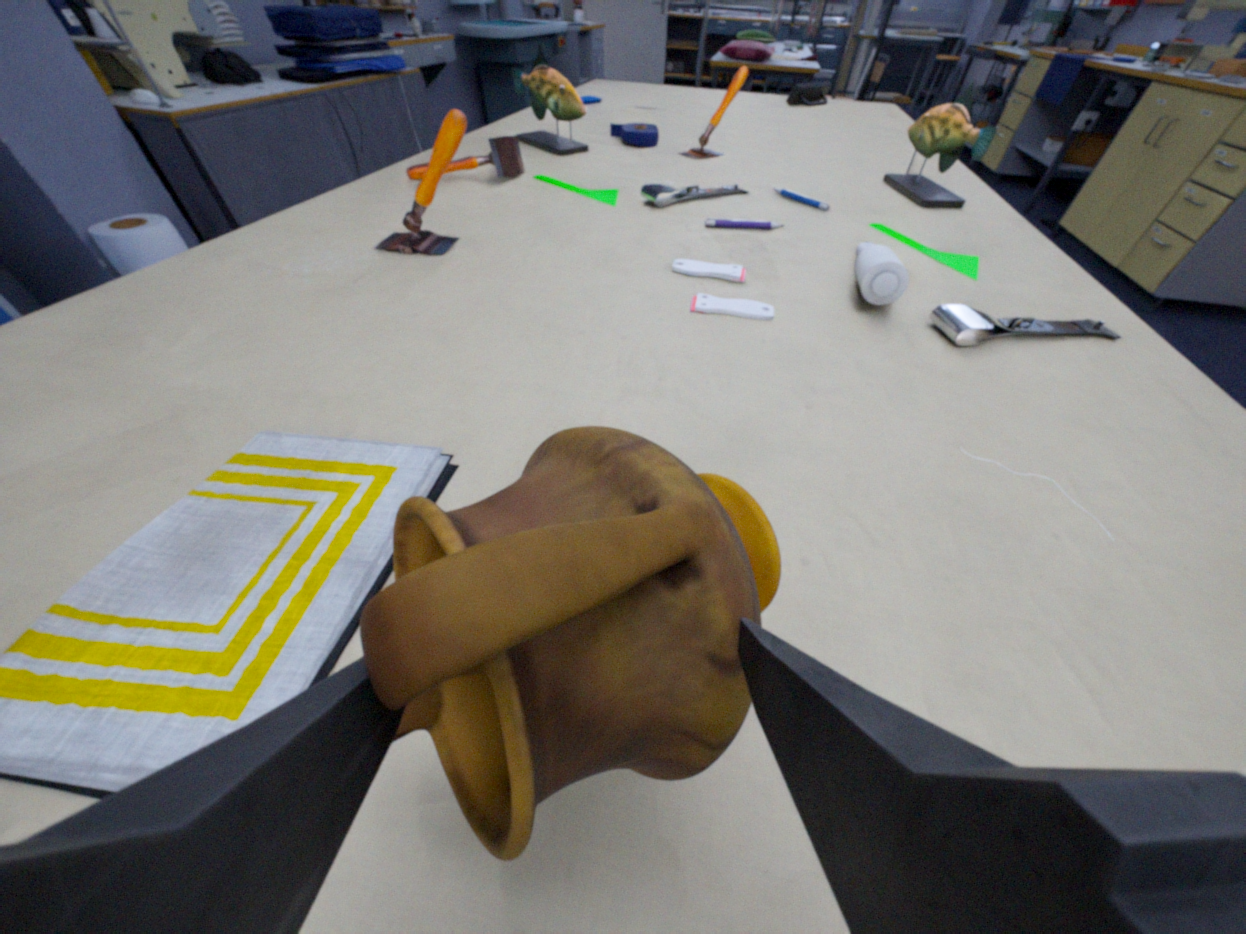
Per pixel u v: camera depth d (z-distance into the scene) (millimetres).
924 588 315
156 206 1504
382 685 79
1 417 391
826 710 83
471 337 513
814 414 444
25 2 1184
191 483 350
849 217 865
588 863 209
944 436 428
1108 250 2752
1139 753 250
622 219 804
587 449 149
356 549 311
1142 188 2604
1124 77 2926
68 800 217
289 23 1788
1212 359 2172
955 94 5269
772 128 1436
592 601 93
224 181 1523
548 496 140
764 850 214
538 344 509
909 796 66
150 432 386
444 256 660
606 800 225
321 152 1843
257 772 64
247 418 403
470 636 78
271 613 278
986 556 336
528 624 83
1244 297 2358
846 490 375
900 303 620
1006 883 53
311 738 74
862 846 75
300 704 79
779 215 856
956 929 59
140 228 1337
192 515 324
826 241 771
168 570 295
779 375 488
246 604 281
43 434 379
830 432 426
